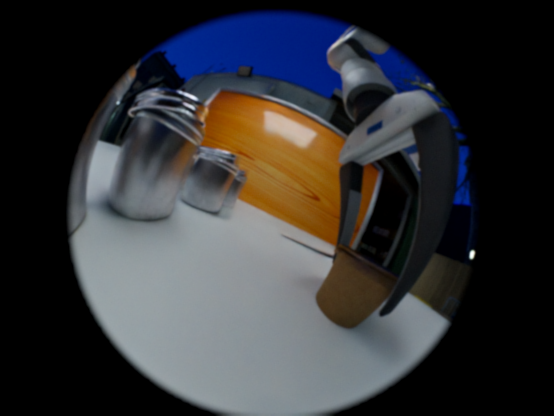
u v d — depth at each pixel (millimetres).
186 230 92
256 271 95
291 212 724
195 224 114
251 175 683
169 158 60
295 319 55
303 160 690
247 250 126
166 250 54
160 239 58
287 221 729
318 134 673
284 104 616
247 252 122
